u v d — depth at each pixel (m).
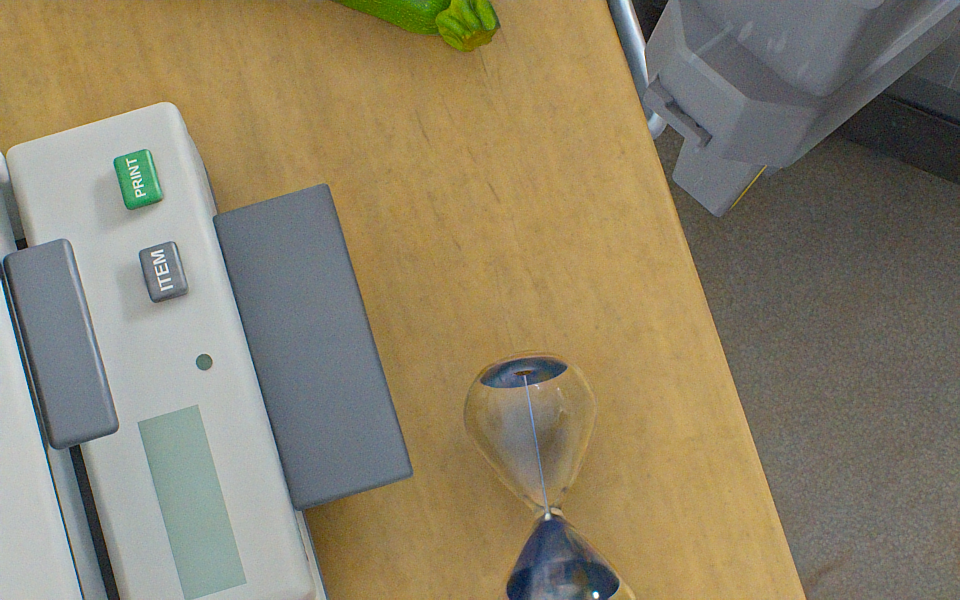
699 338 1.015
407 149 1.041
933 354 1.891
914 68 1.746
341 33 1.055
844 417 1.882
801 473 1.873
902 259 1.910
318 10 1.058
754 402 1.888
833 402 1.885
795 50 0.732
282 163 1.042
